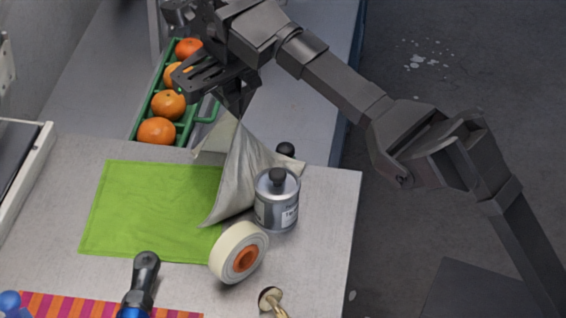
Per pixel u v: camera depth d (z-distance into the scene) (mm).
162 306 1128
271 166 1270
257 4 1005
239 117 1190
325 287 1156
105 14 1817
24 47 1634
